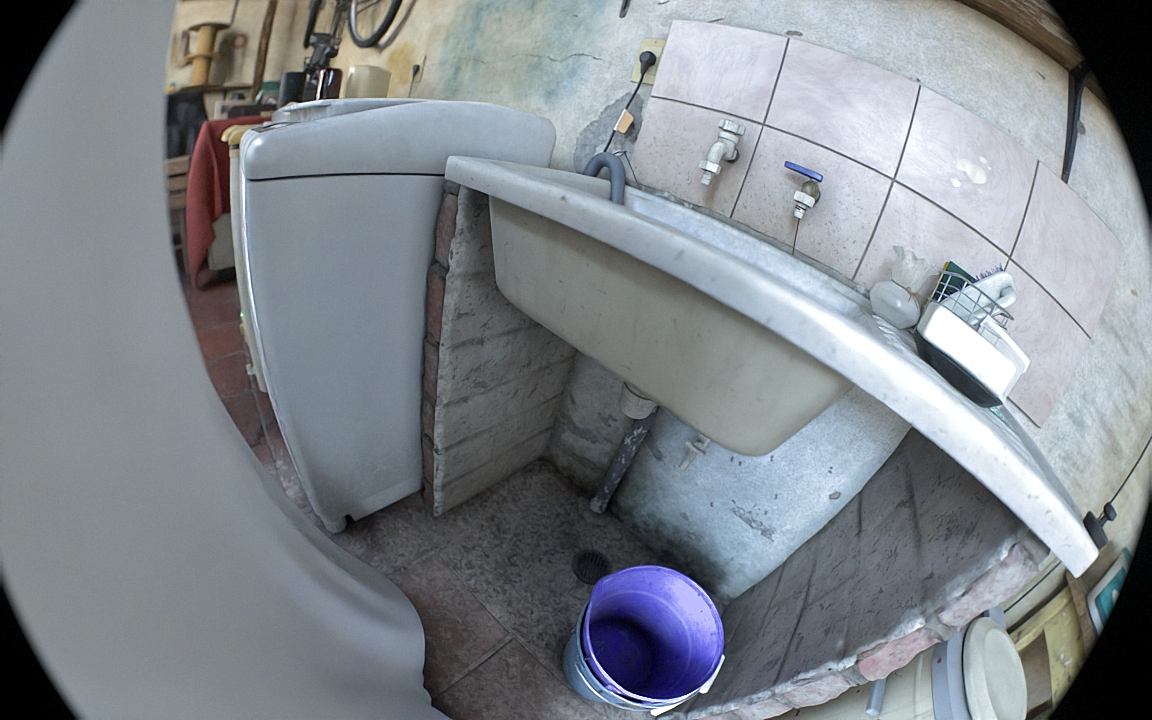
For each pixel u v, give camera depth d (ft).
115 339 0.213
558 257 1.328
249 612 0.423
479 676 1.950
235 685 0.201
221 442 0.503
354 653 0.882
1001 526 0.496
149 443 0.266
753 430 1.048
